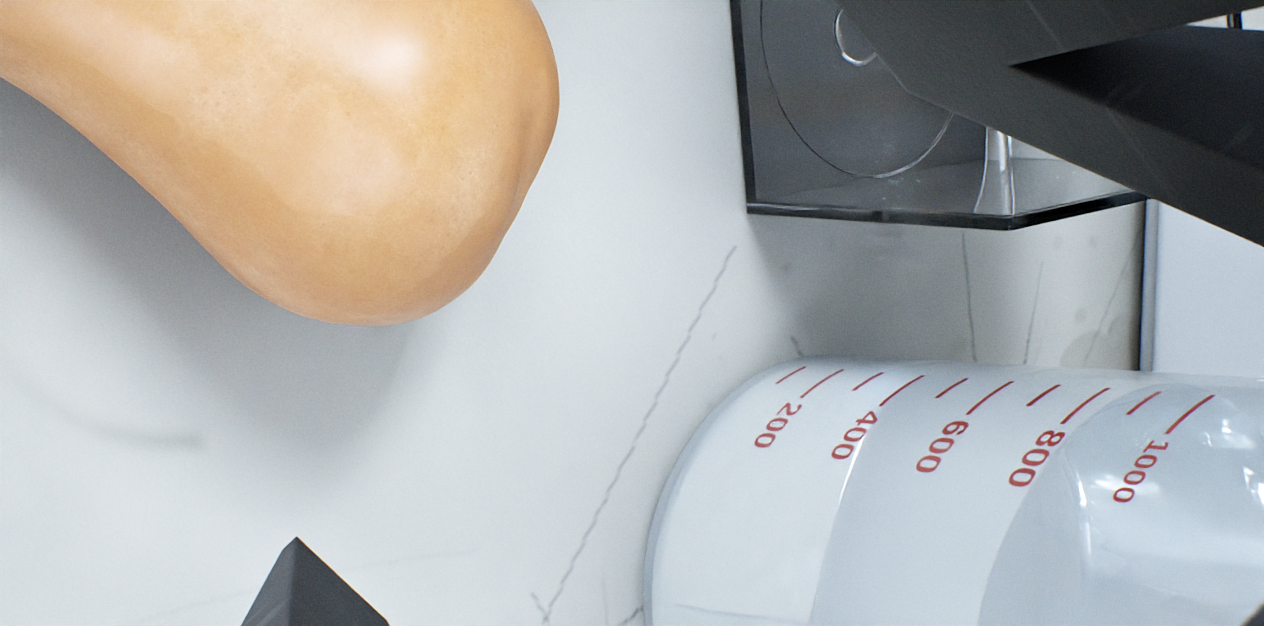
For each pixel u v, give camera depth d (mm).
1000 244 492
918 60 154
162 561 361
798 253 451
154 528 360
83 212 348
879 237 466
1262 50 133
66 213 346
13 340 341
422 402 393
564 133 410
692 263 433
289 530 377
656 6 422
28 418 344
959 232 483
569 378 415
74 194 346
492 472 404
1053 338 506
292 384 375
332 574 151
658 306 428
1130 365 526
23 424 343
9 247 340
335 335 380
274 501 375
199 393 364
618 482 424
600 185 416
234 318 367
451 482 399
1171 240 510
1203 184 135
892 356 471
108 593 355
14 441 342
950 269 481
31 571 346
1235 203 133
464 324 398
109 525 354
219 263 365
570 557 418
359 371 384
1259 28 553
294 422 376
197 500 365
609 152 417
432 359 394
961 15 143
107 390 353
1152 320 520
